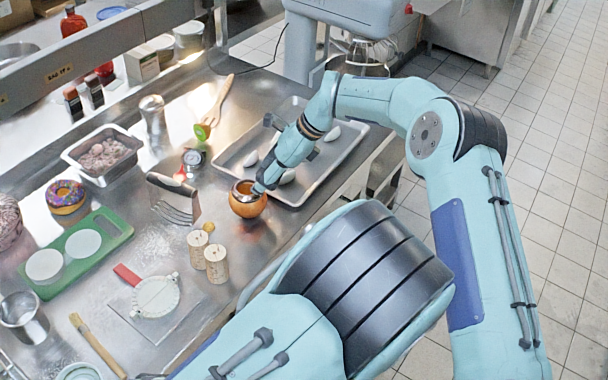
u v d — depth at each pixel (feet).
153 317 2.902
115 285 3.124
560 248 7.212
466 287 1.433
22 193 3.686
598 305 6.424
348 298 0.893
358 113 2.417
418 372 5.658
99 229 3.418
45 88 3.491
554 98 10.573
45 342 2.767
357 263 0.906
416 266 0.915
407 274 0.899
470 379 1.325
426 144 1.734
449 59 11.514
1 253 3.233
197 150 4.007
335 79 2.722
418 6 9.061
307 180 3.970
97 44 3.735
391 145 6.114
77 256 3.220
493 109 9.998
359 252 0.916
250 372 0.895
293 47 5.669
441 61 11.403
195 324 2.958
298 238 3.648
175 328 2.927
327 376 0.894
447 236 1.557
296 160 3.020
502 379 1.260
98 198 3.698
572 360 5.777
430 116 1.741
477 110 1.723
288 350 0.895
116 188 3.790
